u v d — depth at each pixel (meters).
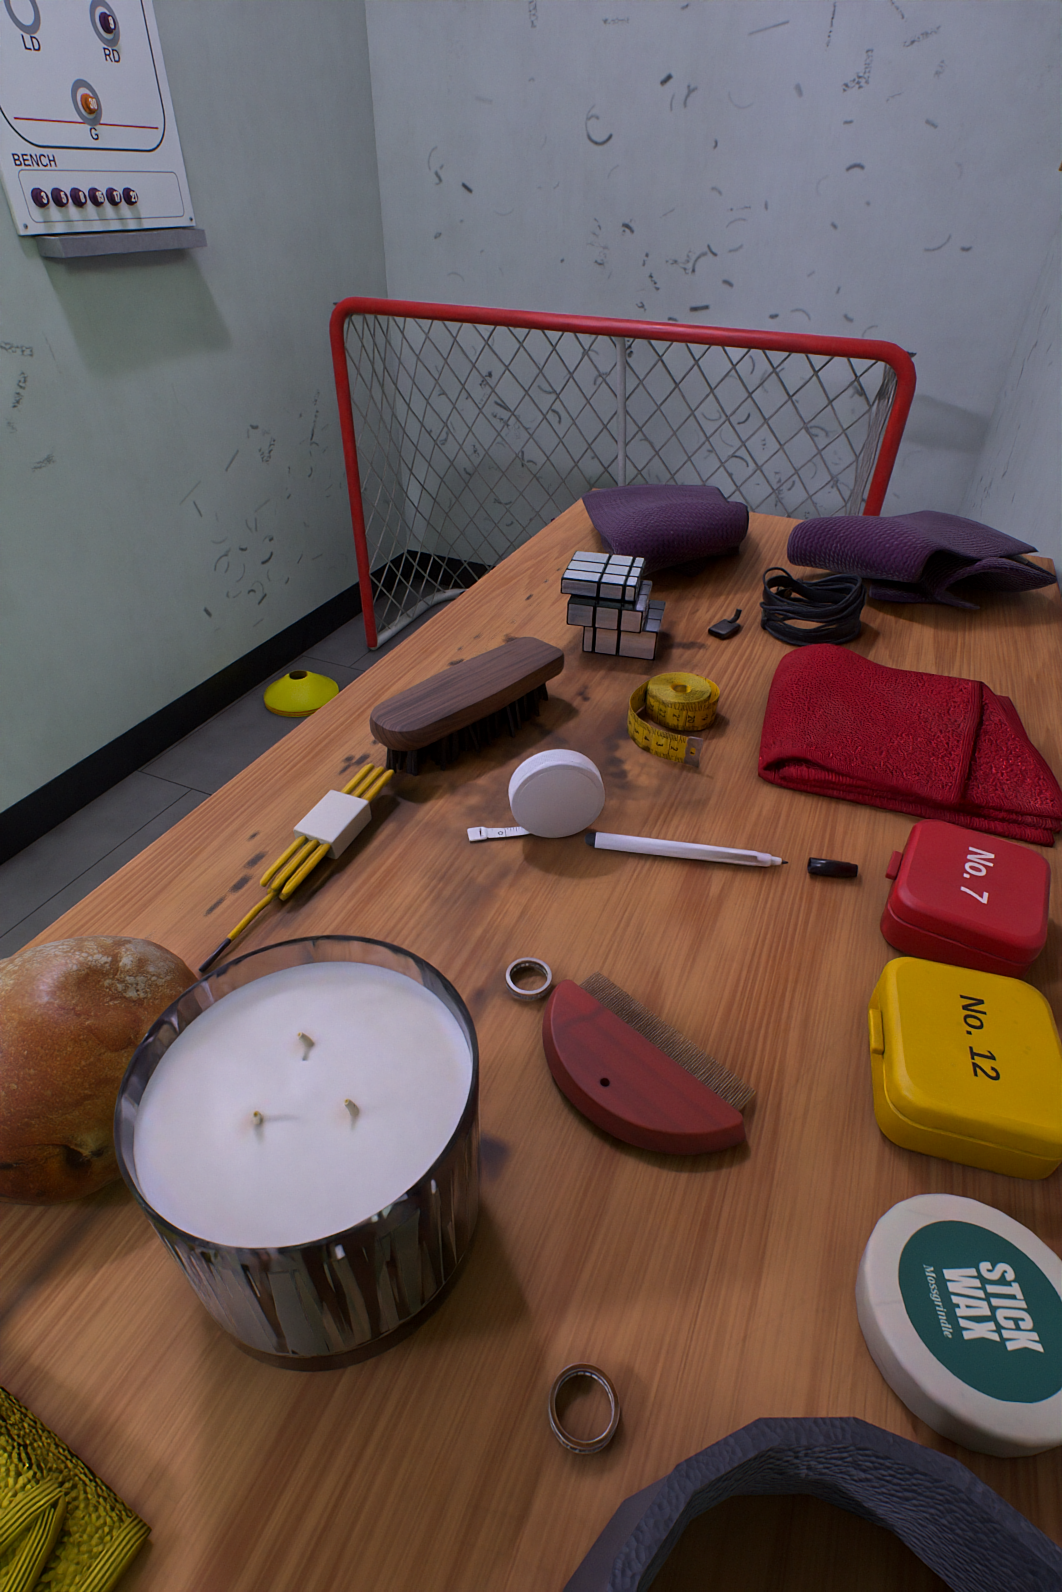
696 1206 0.290
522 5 1.738
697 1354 0.254
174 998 0.307
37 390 1.392
